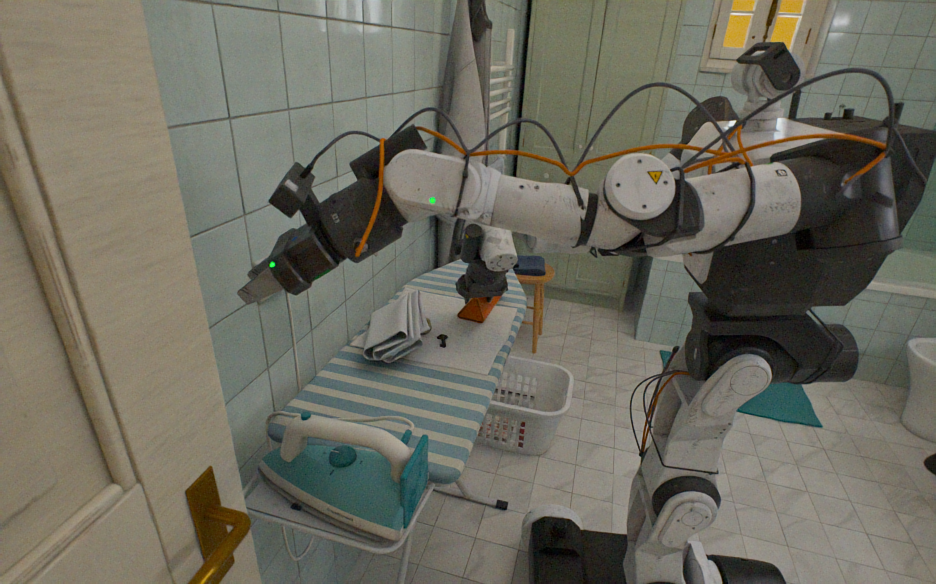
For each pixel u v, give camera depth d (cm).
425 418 91.9
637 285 334.3
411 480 68.6
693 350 99.0
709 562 129.6
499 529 173.9
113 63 37.0
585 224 59.0
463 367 107.1
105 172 37.7
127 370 42.3
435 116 162.9
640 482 122.7
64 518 40.5
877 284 248.7
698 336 95.9
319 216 61.2
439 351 112.3
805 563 168.7
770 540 176.1
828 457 215.7
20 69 31.2
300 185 58.4
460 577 157.5
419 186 57.1
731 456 212.8
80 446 40.9
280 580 114.8
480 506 182.2
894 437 230.0
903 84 270.4
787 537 177.6
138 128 39.9
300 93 92.1
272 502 76.1
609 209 57.9
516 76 276.4
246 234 84.3
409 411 93.4
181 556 52.4
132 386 43.1
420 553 164.0
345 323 125.1
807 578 163.8
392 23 122.9
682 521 106.1
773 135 74.7
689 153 87.5
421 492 75.1
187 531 52.7
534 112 290.0
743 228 58.7
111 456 42.7
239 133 78.8
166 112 65.4
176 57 65.5
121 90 38.0
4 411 34.0
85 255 37.2
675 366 109.1
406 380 102.0
